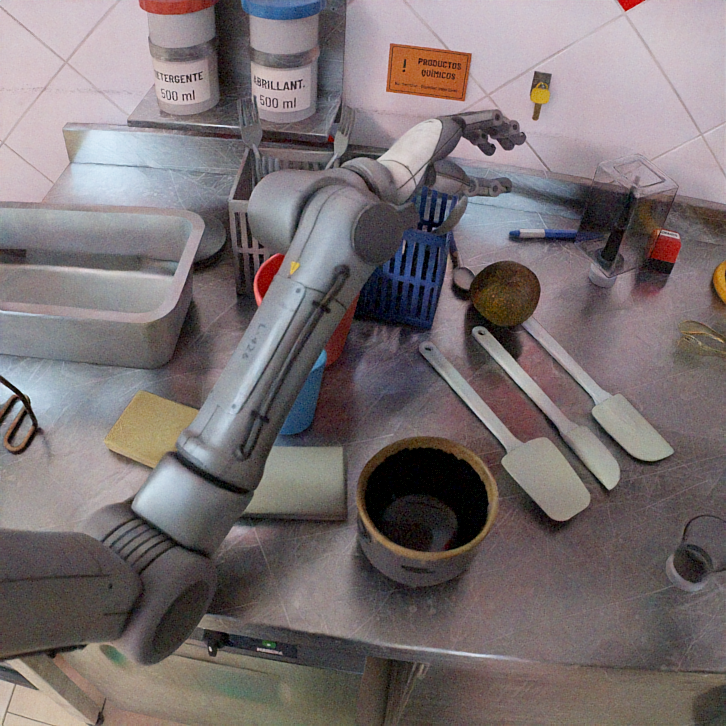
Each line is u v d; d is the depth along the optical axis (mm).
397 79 885
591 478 711
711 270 937
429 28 829
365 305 844
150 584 492
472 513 641
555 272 909
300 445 719
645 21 775
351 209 554
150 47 796
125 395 746
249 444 543
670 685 730
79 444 702
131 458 693
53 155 1038
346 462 700
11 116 988
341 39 849
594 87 854
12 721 1275
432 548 640
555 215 987
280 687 984
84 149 997
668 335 849
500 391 778
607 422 749
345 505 662
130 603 476
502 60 847
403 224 582
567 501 677
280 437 724
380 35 844
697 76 815
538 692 780
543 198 968
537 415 760
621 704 796
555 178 944
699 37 776
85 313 682
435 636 599
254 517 662
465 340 823
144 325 681
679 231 971
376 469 615
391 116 931
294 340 556
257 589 618
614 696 772
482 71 863
